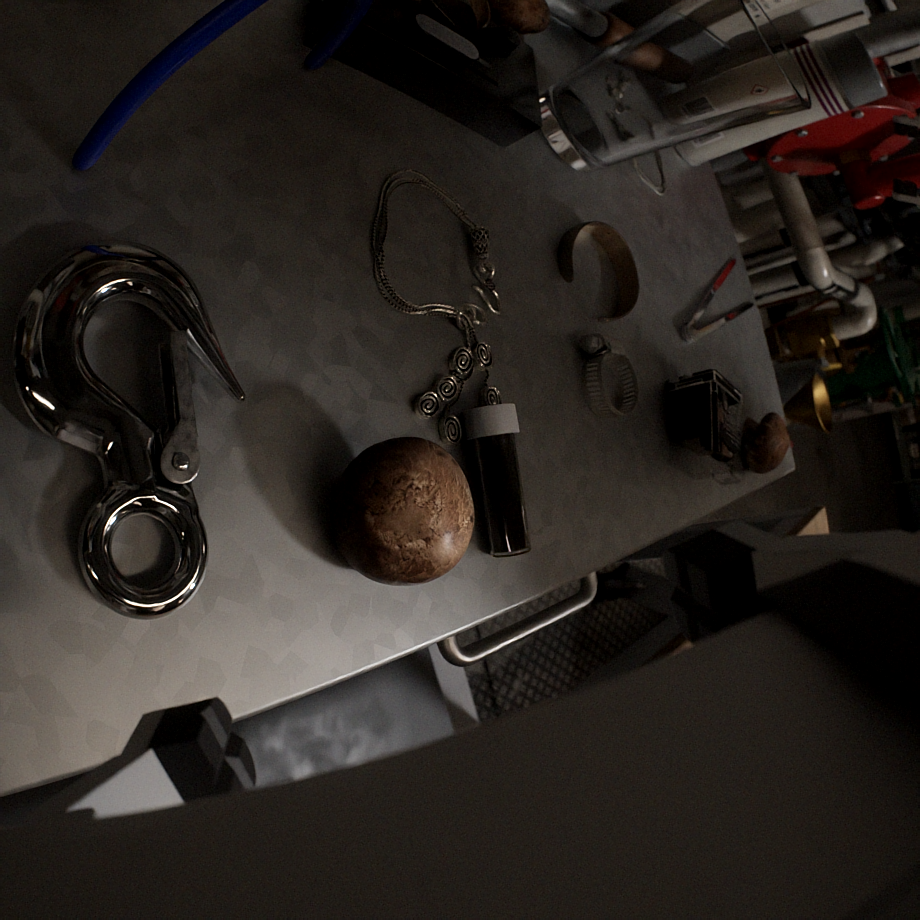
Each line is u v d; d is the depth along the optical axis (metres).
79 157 0.165
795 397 1.318
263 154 0.226
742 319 0.528
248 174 0.221
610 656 1.794
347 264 0.248
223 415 0.204
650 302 0.411
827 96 0.408
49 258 0.166
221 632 0.191
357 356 0.245
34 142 0.162
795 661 0.052
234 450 0.205
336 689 0.919
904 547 0.063
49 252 0.166
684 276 0.458
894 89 0.530
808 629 0.056
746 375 0.510
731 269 0.522
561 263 0.343
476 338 0.287
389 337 0.257
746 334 0.528
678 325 0.434
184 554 0.177
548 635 1.629
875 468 4.724
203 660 0.185
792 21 0.833
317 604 0.217
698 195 0.519
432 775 0.053
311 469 0.224
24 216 0.160
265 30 0.232
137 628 0.173
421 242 0.277
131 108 0.154
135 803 0.081
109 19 0.180
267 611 0.204
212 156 0.210
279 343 0.222
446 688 1.188
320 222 0.241
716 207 0.545
